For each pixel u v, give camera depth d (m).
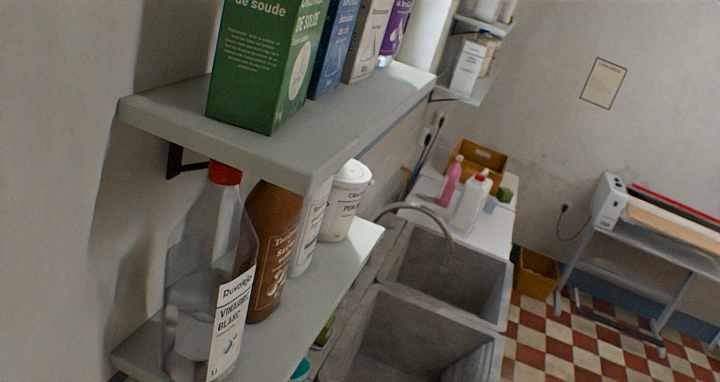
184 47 0.511
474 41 2.295
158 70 0.486
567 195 3.834
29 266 0.412
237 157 0.432
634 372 3.327
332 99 0.611
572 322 3.657
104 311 0.552
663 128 3.450
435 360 1.861
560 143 3.702
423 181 2.840
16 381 0.442
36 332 0.449
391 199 2.604
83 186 0.445
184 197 0.637
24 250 0.400
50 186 0.404
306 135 0.489
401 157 2.357
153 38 0.458
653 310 3.977
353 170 0.927
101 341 0.566
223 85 0.445
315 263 0.881
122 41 0.420
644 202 3.393
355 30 0.654
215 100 0.452
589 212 3.835
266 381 0.631
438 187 2.828
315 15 0.468
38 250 0.416
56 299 0.463
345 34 0.599
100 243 0.502
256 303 0.688
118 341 0.604
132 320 0.621
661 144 3.495
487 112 3.767
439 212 2.560
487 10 2.199
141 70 0.461
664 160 3.530
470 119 3.822
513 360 3.099
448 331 1.801
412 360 1.888
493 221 2.655
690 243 3.134
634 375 3.297
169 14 0.466
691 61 3.230
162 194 0.584
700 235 3.249
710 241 3.218
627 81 3.404
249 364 0.646
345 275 0.876
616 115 3.512
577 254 3.758
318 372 1.410
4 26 0.305
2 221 0.366
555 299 3.806
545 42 3.463
